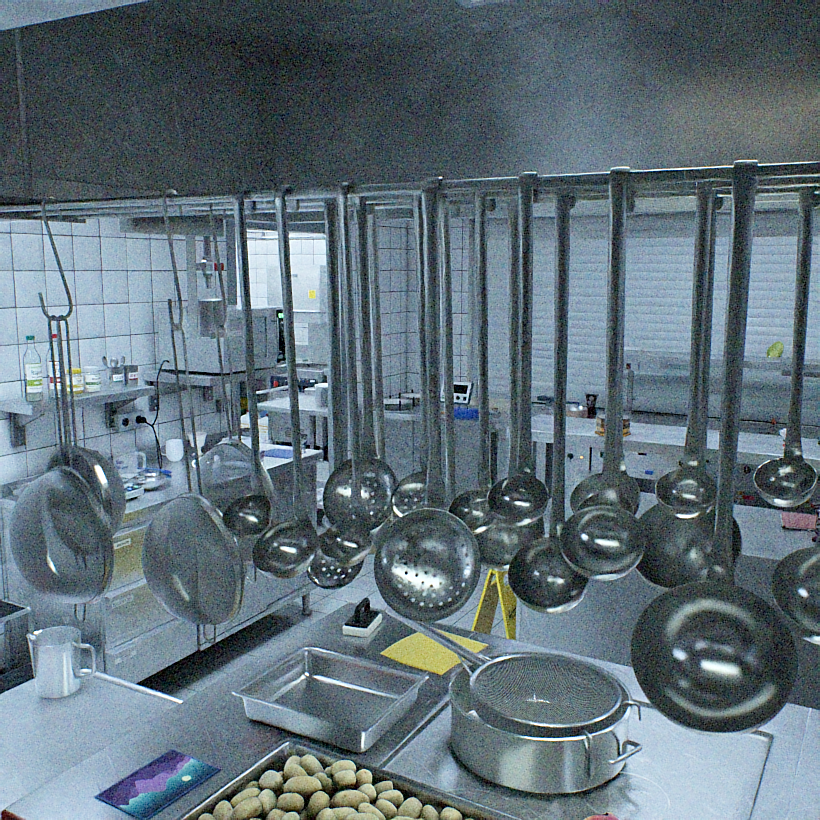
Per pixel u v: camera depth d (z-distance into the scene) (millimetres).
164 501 3554
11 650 3721
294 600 4861
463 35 2080
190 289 2135
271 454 4424
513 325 1049
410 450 5725
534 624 3344
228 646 4268
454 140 2130
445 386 1112
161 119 2027
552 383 6069
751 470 4678
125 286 4098
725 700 818
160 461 4268
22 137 1295
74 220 1387
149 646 3583
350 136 2273
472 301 6267
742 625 830
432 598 941
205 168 2166
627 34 1894
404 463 5762
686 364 5144
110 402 4047
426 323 903
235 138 2252
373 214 1112
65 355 3835
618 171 777
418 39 2120
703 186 825
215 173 2199
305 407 6180
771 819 1447
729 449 778
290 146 2371
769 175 722
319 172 2336
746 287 744
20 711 1965
